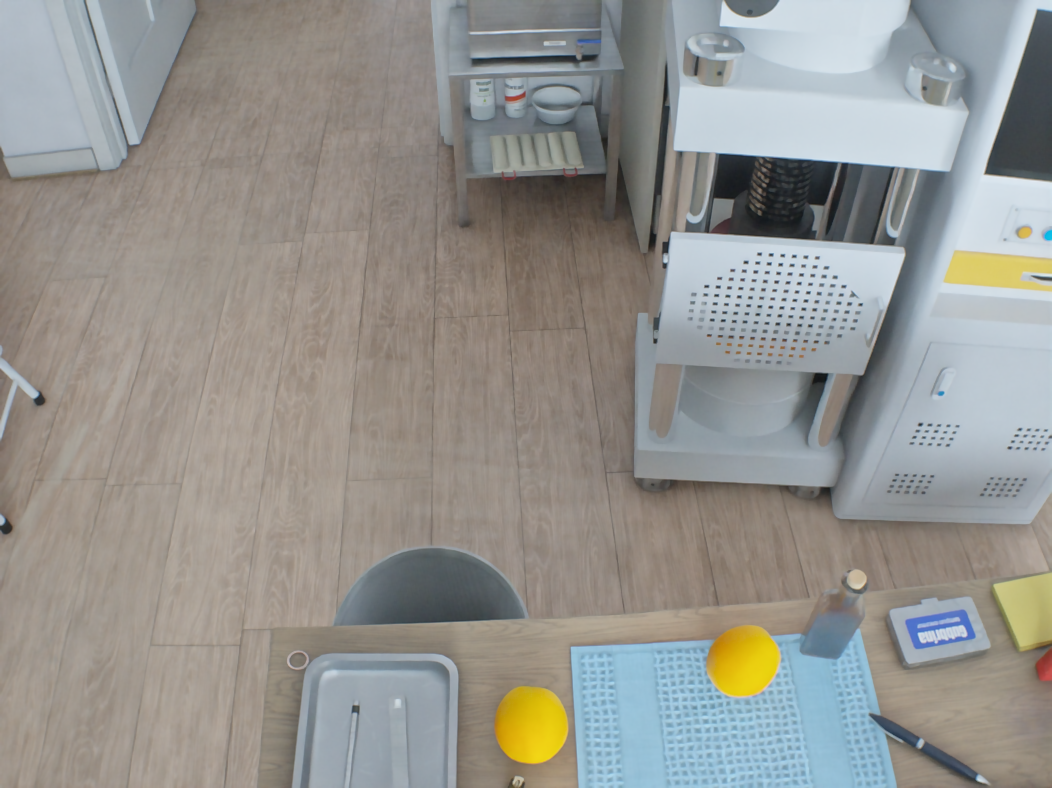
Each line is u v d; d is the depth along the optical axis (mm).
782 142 1375
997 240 1482
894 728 796
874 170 1807
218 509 2033
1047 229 1444
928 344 1585
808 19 1288
